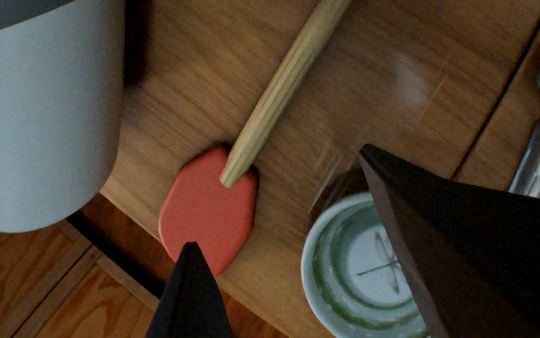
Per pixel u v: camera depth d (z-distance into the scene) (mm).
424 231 62
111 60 212
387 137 241
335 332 272
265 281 306
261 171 275
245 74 255
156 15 258
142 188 311
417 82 225
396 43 221
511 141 218
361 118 242
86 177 223
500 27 199
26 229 212
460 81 217
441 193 61
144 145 297
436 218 58
